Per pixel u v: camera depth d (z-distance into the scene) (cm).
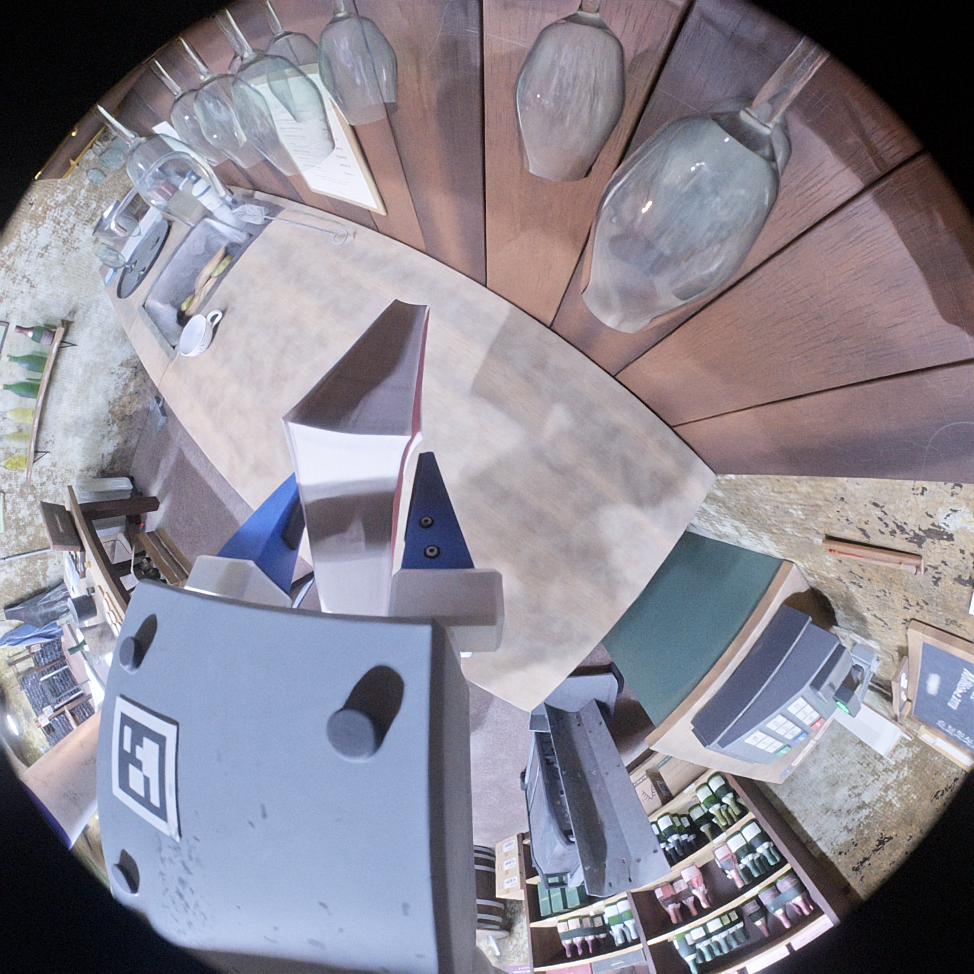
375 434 6.1
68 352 51.4
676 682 65.8
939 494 9.7
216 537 144.6
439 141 20.7
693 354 31.7
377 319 13.5
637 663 84.4
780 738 39.4
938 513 10.4
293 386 50.4
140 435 139.8
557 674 53.7
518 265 38.8
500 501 51.8
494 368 50.6
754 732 39.3
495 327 50.1
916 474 11.7
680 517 52.1
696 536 99.1
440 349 50.3
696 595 81.6
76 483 82.8
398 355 10.2
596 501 51.9
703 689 55.9
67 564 63.6
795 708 35.7
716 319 24.3
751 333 22.0
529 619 53.0
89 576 69.2
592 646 53.4
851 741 51.7
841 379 16.0
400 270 49.3
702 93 5.2
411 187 31.3
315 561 8.3
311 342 50.0
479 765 153.4
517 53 7.5
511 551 52.3
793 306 15.5
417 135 20.5
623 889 37.0
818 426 22.6
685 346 31.6
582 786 87.7
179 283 56.1
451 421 51.0
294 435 5.7
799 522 42.0
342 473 6.5
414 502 7.8
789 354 19.8
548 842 79.6
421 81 12.1
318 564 8.4
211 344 49.5
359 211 43.7
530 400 50.9
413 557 6.5
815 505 34.5
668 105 7.6
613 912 55.6
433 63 9.6
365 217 45.3
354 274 49.2
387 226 45.7
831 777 47.3
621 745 153.4
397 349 10.7
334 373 7.5
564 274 34.9
